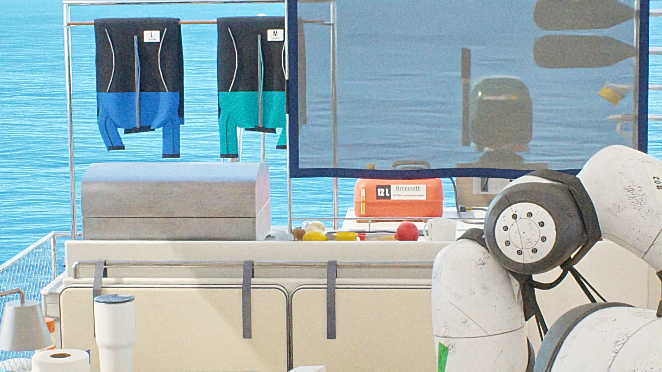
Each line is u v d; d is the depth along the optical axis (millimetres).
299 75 4116
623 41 4048
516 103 4057
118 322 3404
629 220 1611
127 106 6087
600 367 964
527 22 4017
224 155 6087
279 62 6017
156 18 6037
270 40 6007
